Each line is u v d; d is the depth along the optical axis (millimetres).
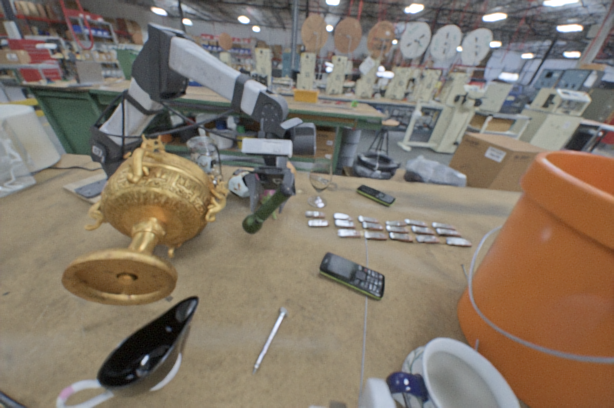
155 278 273
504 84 3612
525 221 233
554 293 201
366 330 318
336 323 323
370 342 305
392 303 360
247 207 563
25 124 603
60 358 259
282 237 475
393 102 4379
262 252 432
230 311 326
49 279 346
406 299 369
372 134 4939
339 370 273
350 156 2894
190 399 239
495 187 2332
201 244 438
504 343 256
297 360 279
